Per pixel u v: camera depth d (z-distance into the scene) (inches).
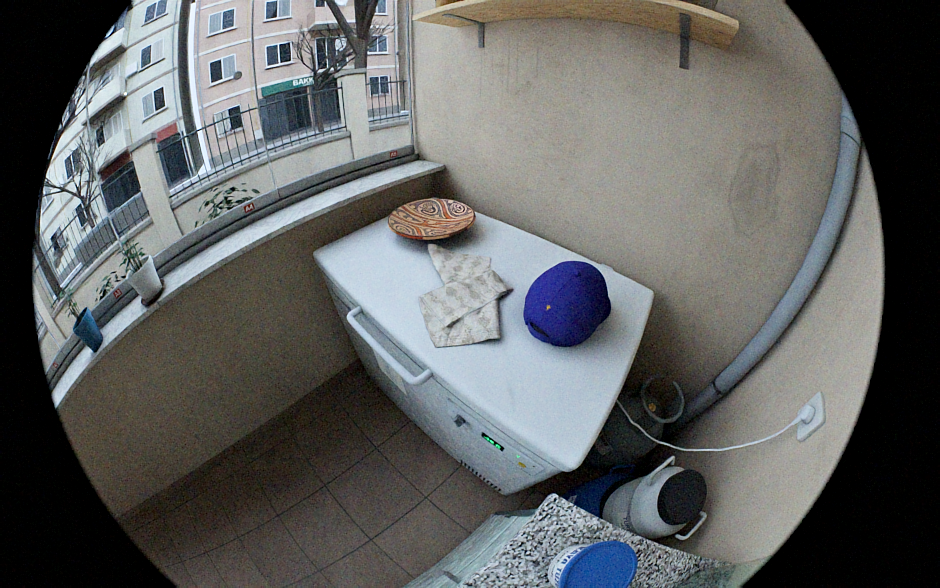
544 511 10.47
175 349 21.80
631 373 36.60
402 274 28.25
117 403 11.27
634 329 21.50
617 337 20.97
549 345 20.84
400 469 38.01
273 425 40.55
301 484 32.53
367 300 25.12
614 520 15.48
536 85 26.79
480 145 37.52
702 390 26.89
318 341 43.74
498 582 6.93
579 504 23.28
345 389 50.59
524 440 15.30
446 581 10.43
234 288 28.17
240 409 33.50
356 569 20.96
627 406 29.99
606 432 29.98
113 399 10.65
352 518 29.21
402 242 33.26
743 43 6.79
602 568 5.21
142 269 14.58
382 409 47.63
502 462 22.07
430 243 32.98
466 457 31.54
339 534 26.14
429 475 37.38
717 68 11.18
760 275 16.55
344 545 24.53
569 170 30.23
